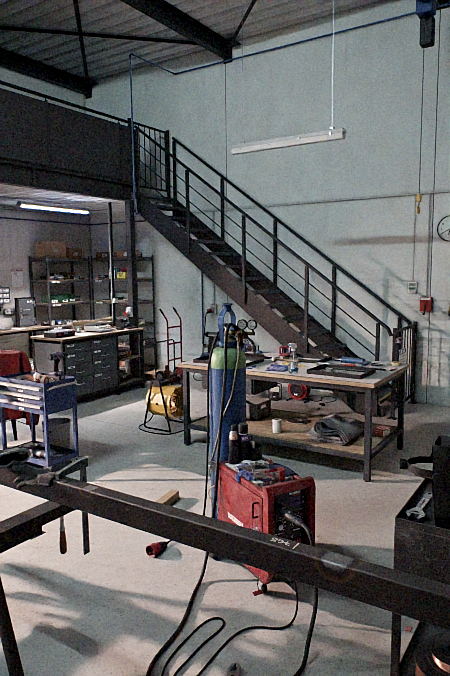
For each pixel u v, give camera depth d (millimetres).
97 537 3724
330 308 7829
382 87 7105
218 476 3331
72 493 2088
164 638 2694
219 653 2585
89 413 6972
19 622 2830
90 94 9839
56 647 2639
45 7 7069
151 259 9455
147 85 9145
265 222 8238
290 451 5433
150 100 9146
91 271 9703
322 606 2935
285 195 8013
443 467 1983
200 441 5782
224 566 3342
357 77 7263
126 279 9281
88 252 10240
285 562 1604
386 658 2539
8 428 6345
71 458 4916
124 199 8139
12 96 6478
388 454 5313
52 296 9265
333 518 3967
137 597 3035
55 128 7019
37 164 6854
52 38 8032
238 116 8287
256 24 7630
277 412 6048
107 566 3357
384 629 2743
